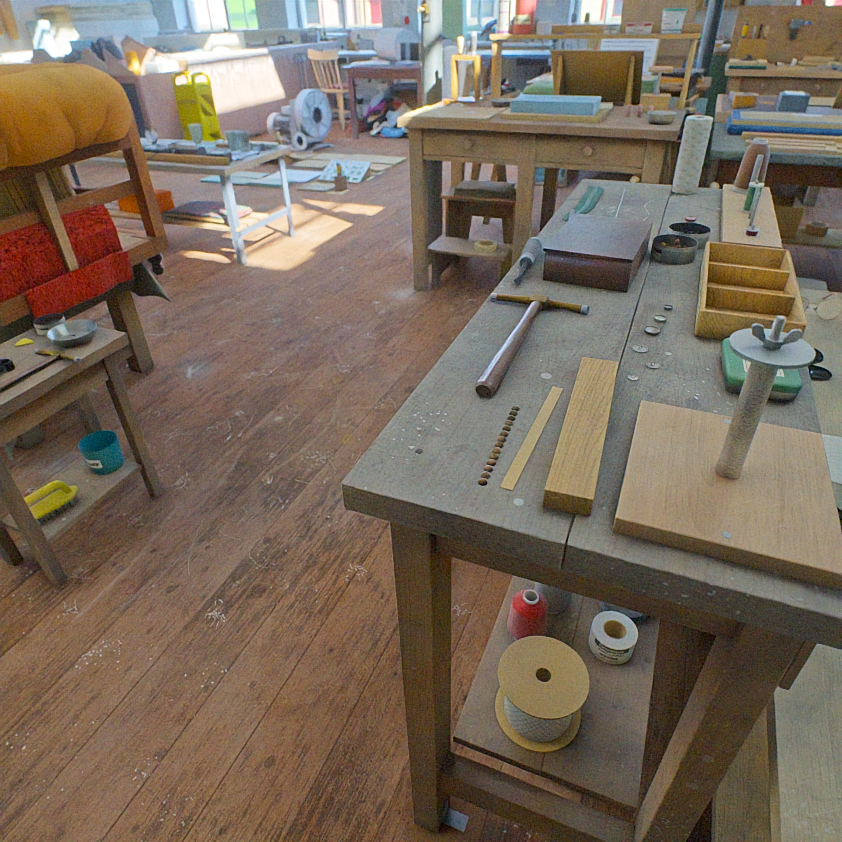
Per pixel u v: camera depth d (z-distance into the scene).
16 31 7.428
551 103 2.539
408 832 1.108
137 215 3.749
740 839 0.931
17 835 1.115
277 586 1.591
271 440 2.128
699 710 0.649
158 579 1.620
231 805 1.153
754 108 2.857
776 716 0.648
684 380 0.731
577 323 0.866
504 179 3.433
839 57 4.168
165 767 1.214
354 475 0.600
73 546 1.728
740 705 0.599
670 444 0.599
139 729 1.281
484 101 3.100
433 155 2.769
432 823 1.085
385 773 1.196
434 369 0.768
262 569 1.641
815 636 0.467
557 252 0.965
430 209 3.545
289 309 3.040
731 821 0.953
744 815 0.959
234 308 3.068
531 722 0.973
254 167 5.779
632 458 0.582
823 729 0.634
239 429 2.188
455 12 7.401
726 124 2.734
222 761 1.222
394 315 2.950
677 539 0.504
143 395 2.399
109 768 1.214
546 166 2.601
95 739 1.264
